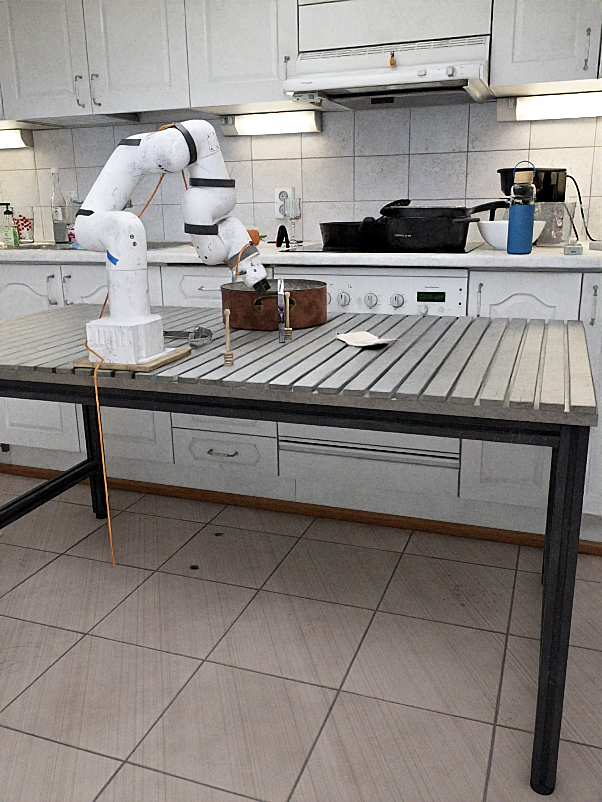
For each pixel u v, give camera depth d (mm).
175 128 1423
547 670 1227
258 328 1750
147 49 2440
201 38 2366
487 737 1436
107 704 1552
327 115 2613
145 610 1908
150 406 1362
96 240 1381
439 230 2071
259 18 2284
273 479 2484
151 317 1421
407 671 1642
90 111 2576
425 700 1546
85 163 3010
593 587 1979
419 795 1300
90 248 1418
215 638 1781
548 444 1125
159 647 1748
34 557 2207
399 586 2002
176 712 1524
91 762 1391
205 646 1749
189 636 1791
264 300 1727
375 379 1270
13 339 1707
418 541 2263
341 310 2164
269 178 2751
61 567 2143
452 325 1790
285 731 1464
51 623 1858
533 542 2208
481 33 2077
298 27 2259
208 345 1591
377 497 2364
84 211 1413
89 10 2475
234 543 2274
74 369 1401
